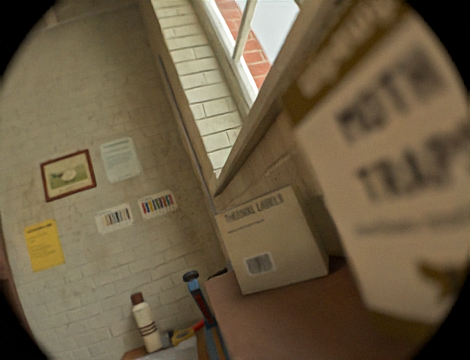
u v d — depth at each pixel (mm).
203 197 1413
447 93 53
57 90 1405
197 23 1017
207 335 878
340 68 86
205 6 949
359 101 83
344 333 121
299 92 113
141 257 1262
